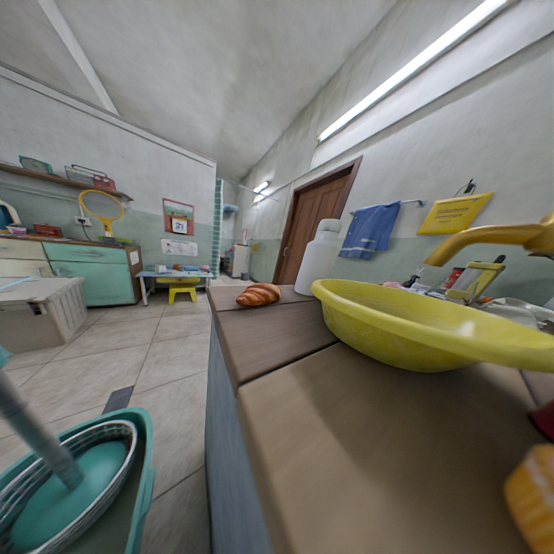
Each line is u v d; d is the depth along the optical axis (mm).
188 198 1498
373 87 1033
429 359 100
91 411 541
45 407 533
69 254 990
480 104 654
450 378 123
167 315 1274
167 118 2076
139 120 2188
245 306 212
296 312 217
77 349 798
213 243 1996
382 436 73
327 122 1380
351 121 1166
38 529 265
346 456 64
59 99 932
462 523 51
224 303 211
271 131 2042
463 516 52
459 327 153
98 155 1107
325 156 1403
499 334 122
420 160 825
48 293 740
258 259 2809
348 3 946
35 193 1033
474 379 126
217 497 231
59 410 530
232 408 141
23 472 294
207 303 1645
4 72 827
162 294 1716
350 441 69
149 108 1954
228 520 161
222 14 1066
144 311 1286
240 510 120
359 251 1005
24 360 695
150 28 1193
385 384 106
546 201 534
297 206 1898
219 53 1287
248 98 1637
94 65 1527
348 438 71
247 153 2591
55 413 520
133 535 246
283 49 1203
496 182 621
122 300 1260
